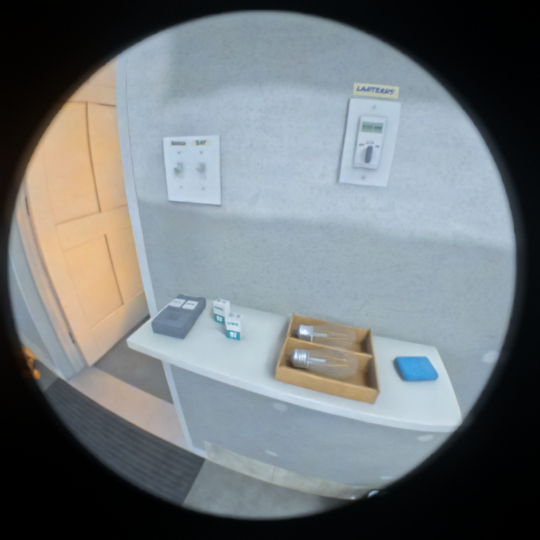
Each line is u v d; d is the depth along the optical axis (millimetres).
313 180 334
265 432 659
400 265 344
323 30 245
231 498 766
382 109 264
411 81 242
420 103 250
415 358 334
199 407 714
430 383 304
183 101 341
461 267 314
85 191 1140
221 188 384
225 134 344
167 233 458
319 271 390
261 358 349
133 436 956
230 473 865
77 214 1118
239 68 298
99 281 1329
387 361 347
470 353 360
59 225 1014
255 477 852
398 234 327
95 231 1238
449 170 271
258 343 378
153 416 1067
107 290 1400
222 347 366
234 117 330
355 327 386
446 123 249
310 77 278
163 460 878
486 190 261
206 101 331
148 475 803
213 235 426
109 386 1192
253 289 449
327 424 555
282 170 342
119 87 359
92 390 1148
